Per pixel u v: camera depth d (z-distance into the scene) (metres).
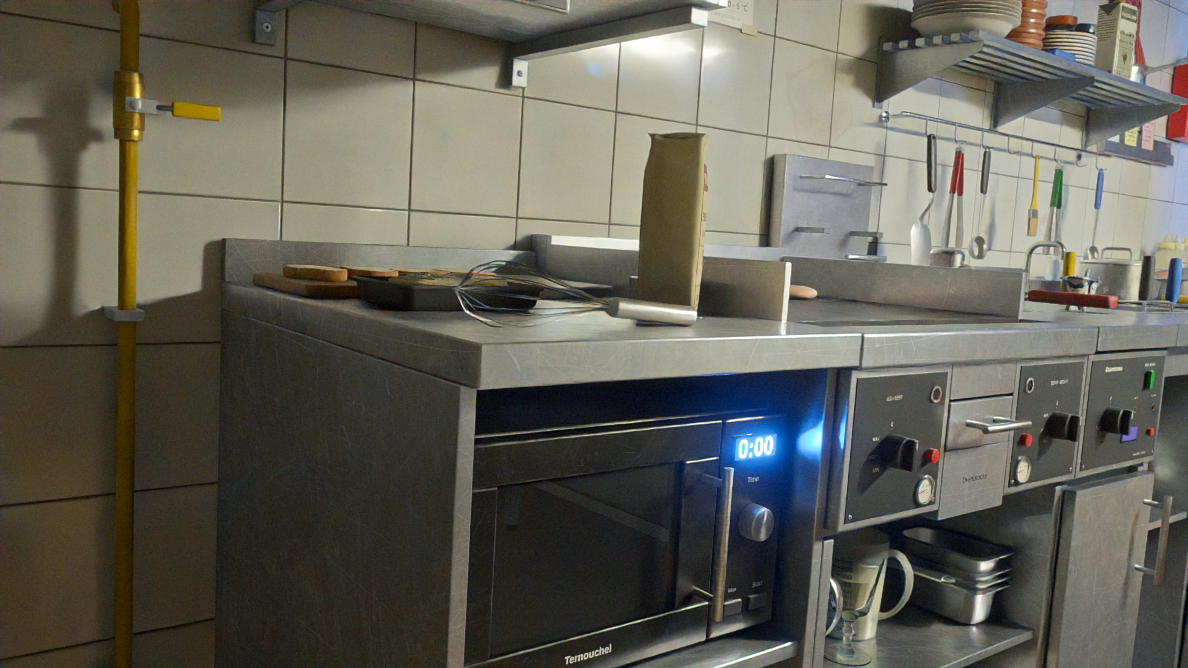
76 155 1.218
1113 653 1.685
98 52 1.219
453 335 0.844
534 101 1.630
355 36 1.424
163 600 1.348
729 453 1.111
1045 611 1.554
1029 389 1.396
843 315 1.391
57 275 1.220
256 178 1.359
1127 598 1.695
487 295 1.094
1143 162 3.073
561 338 0.871
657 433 1.037
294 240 1.403
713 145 1.900
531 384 0.836
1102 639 1.650
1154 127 3.091
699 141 1.074
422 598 0.886
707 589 1.115
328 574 1.059
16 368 1.204
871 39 2.162
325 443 1.060
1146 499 1.695
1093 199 2.895
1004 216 2.596
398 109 1.480
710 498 1.100
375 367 0.957
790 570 1.186
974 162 2.476
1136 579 1.709
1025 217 2.664
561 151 1.676
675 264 1.087
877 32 2.172
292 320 1.130
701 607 1.113
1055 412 1.448
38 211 1.199
